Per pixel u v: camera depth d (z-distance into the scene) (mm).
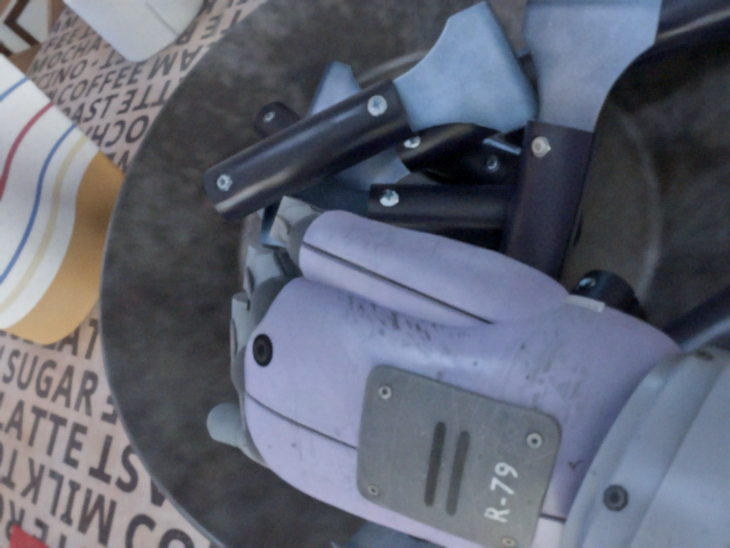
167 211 330
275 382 116
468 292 98
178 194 336
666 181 237
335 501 116
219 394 270
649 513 59
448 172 271
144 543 280
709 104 218
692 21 195
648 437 66
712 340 147
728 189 203
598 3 177
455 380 93
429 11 332
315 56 356
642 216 241
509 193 230
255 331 123
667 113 241
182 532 273
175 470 230
